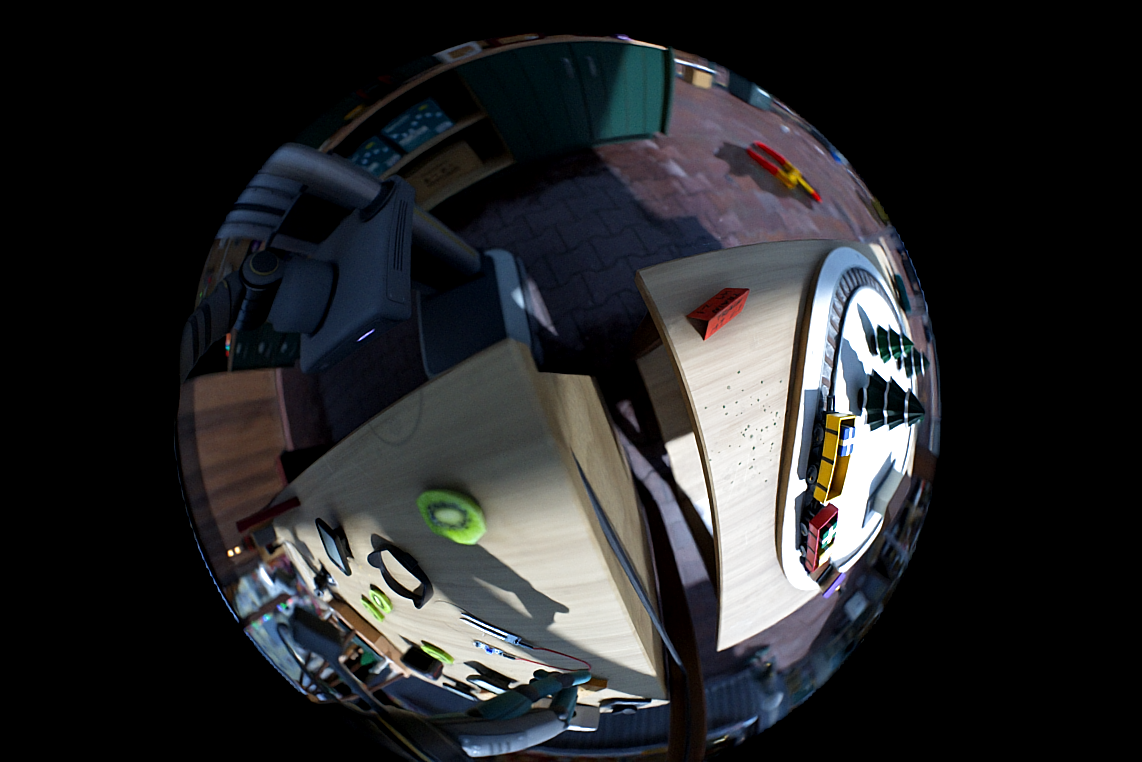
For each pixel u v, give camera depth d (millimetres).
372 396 1217
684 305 210
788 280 175
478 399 151
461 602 183
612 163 817
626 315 932
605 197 864
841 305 146
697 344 213
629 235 878
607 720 1084
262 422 1340
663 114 482
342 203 208
